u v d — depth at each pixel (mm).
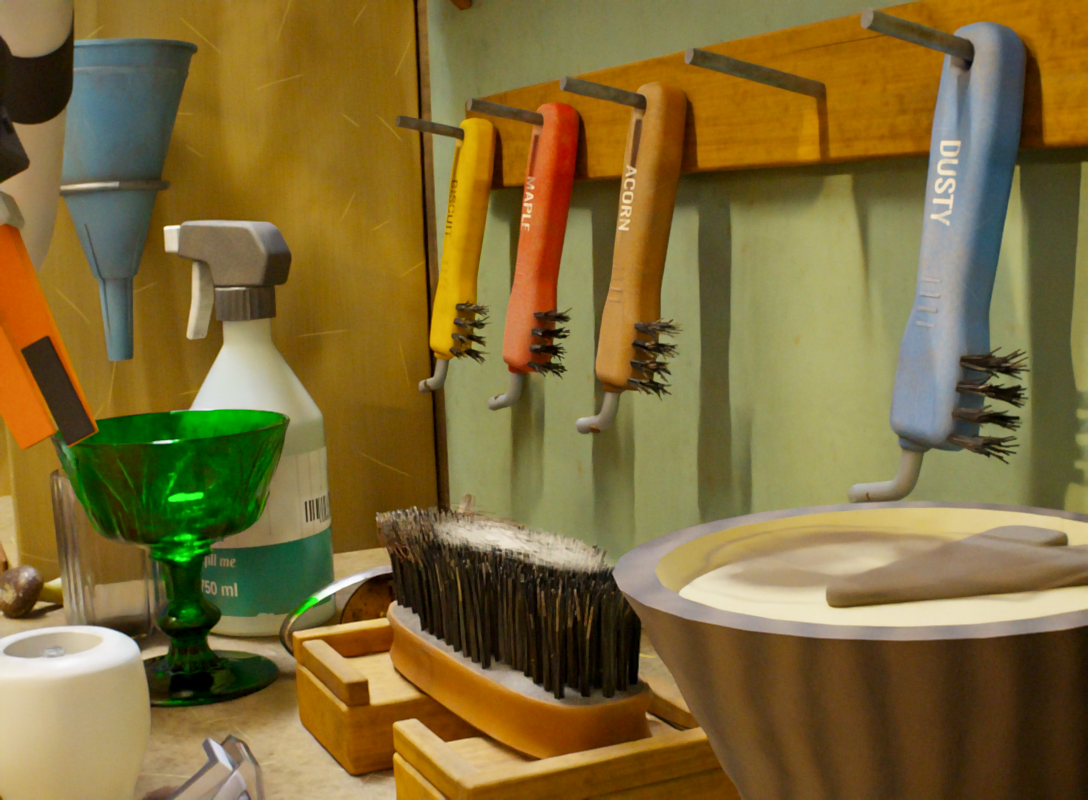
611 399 746
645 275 722
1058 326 535
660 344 717
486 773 520
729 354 746
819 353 676
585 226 879
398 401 1167
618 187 837
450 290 935
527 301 829
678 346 792
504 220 986
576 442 916
